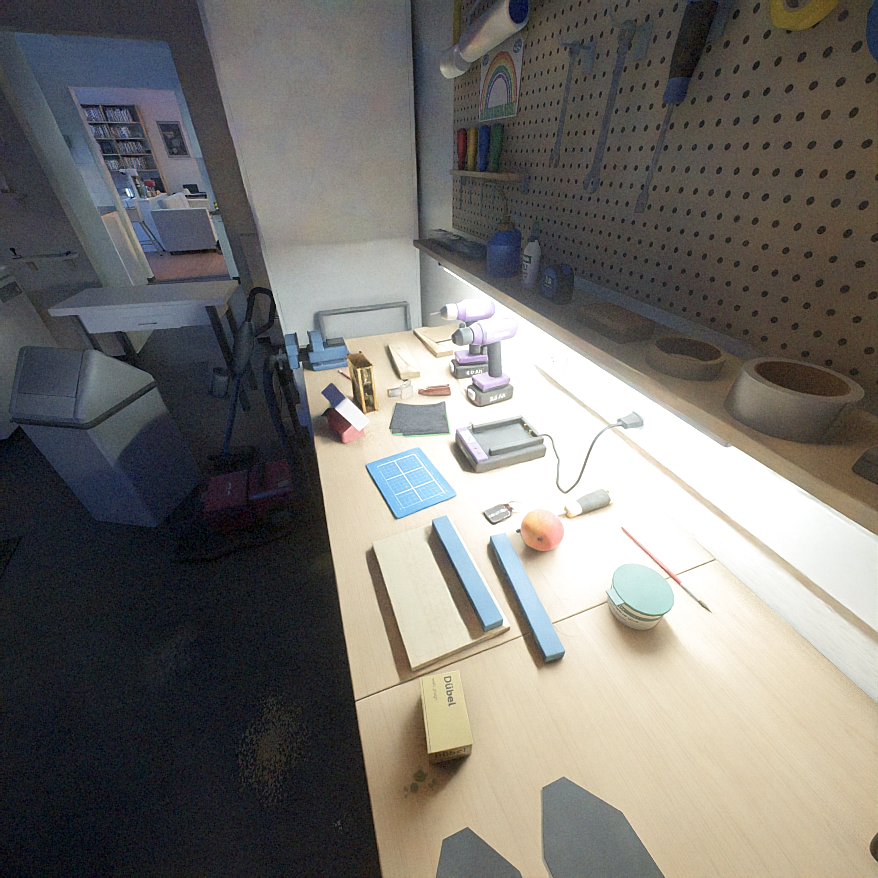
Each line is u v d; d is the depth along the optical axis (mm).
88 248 2940
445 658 522
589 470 831
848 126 382
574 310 714
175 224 6727
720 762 432
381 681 500
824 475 345
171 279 5619
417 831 389
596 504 719
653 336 610
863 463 340
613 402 777
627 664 515
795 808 401
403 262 1705
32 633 1449
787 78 418
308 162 1395
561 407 994
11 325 2614
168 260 6651
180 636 1434
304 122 1330
